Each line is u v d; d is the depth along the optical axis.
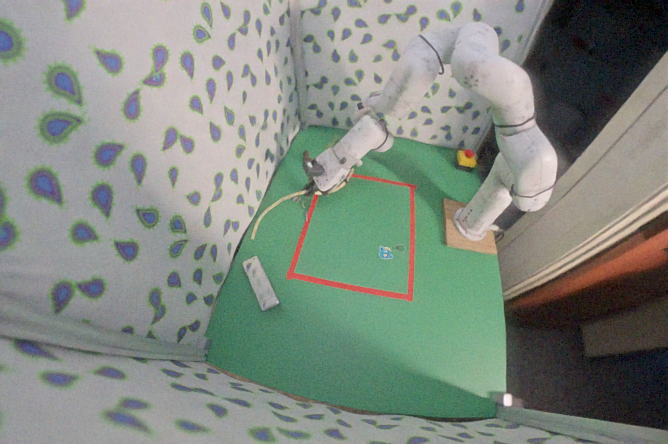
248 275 0.565
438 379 0.433
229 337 0.493
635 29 0.631
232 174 0.535
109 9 0.143
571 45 0.992
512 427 0.279
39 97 0.110
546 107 1.456
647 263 0.330
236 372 0.446
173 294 0.383
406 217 0.698
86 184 0.190
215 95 0.397
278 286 0.574
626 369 0.744
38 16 0.081
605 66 0.938
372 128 0.519
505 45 0.506
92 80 0.161
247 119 0.553
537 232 0.661
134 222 0.278
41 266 0.137
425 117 0.832
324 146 0.897
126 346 0.240
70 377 0.115
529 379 0.878
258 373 0.448
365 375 0.449
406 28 0.571
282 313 0.534
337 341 0.496
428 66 0.335
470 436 0.270
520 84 0.249
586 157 0.438
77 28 0.120
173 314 0.379
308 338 0.500
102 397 0.122
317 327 0.516
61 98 0.132
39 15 0.081
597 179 0.404
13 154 0.101
